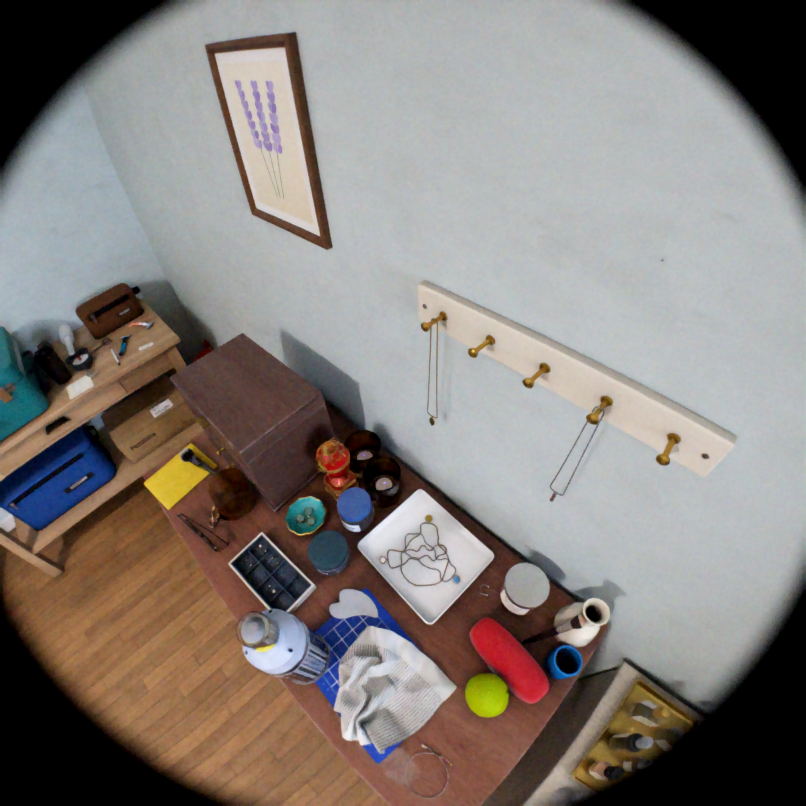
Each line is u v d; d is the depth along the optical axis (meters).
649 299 0.332
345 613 0.721
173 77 0.687
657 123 0.250
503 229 0.400
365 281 0.635
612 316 0.368
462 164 0.388
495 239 0.414
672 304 0.320
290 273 0.815
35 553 1.461
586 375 0.411
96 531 1.746
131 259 1.649
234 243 0.942
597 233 0.333
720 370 0.318
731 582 0.430
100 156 1.355
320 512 0.863
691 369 0.338
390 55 0.365
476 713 0.578
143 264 1.700
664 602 0.549
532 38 0.271
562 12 0.244
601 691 0.750
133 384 1.488
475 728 0.590
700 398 0.346
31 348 1.500
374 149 0.457
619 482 0.485
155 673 1.340
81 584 1.570
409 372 0.702
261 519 0.867
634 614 0.626
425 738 0.585
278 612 0.540
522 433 0.572
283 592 0.753
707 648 0.528
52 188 1.284
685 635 0.553
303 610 0.735
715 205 0.254
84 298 1.578
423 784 0.537
